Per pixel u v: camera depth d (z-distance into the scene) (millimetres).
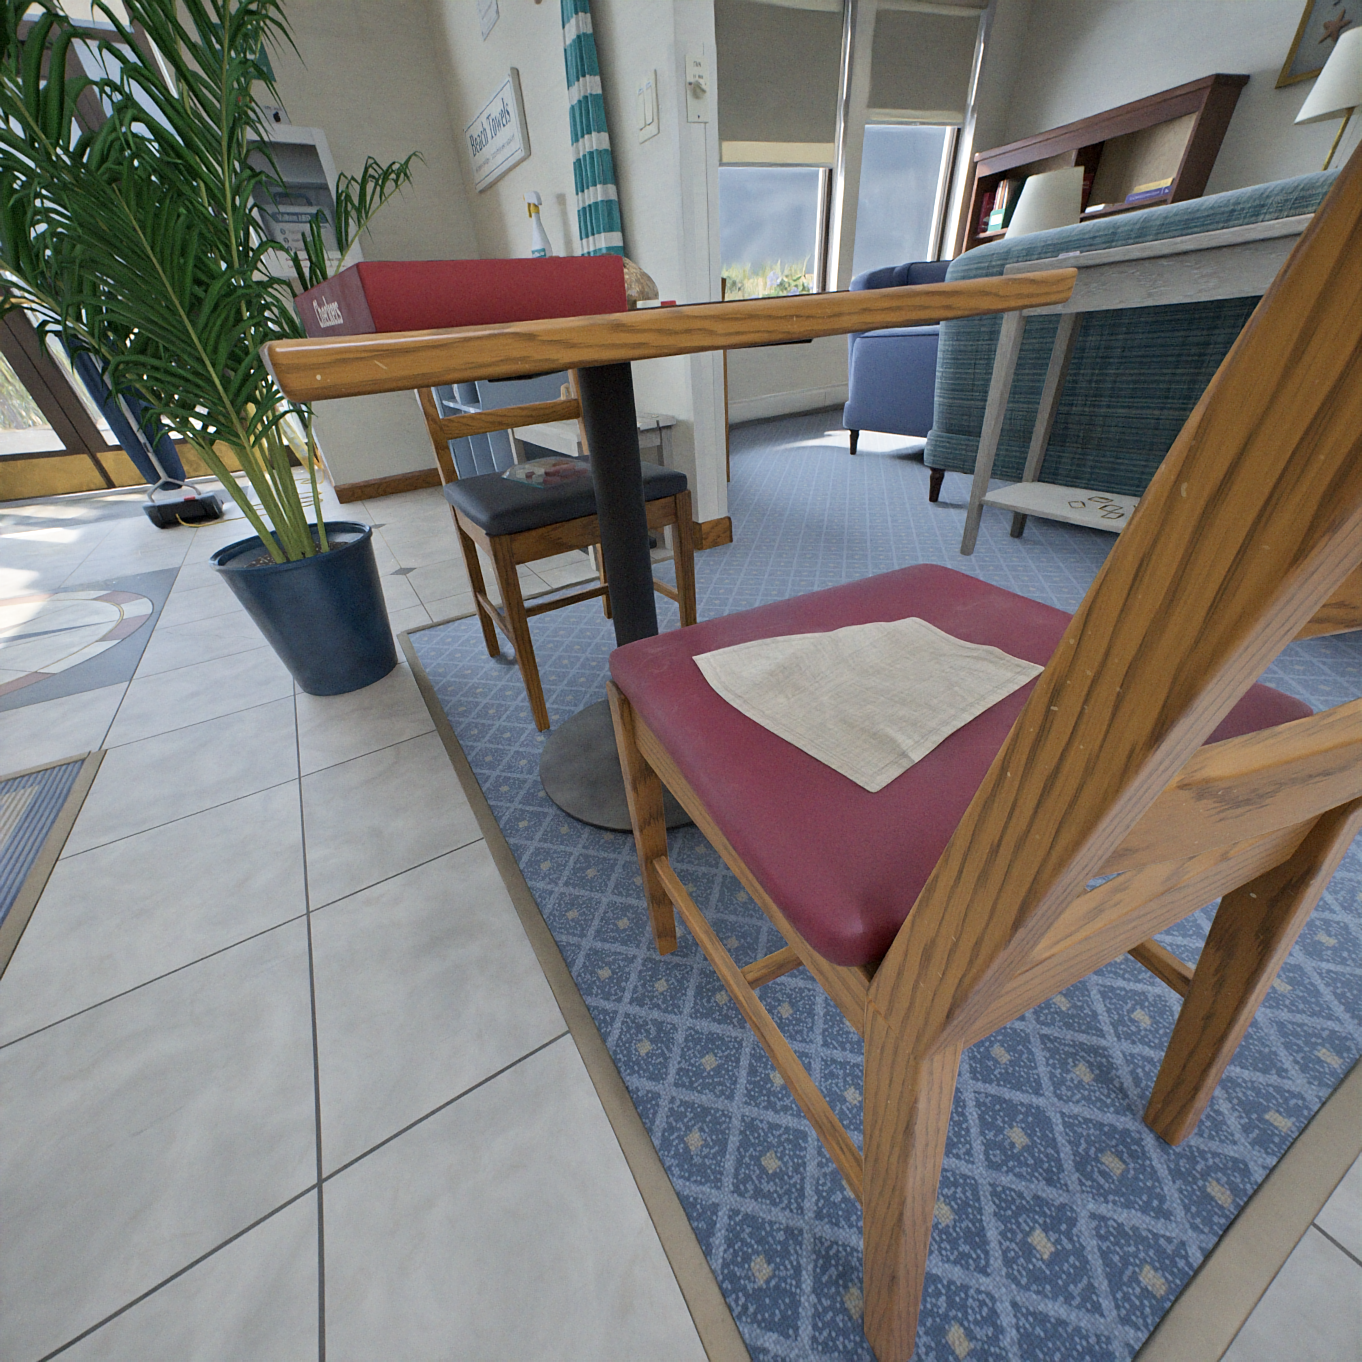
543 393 2476
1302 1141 604
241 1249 594
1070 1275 535
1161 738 144
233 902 959
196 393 1088
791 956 586
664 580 1976
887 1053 316
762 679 473
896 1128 333
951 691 451
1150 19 3720
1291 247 1175
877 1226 405
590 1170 618
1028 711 174
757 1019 536
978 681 460
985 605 574
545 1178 616
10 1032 809
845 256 4245
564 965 815
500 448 2486
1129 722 148
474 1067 713
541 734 1288
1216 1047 525
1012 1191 582
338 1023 773
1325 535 110
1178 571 129
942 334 2134
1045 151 4041
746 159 3709
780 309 490
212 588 2277
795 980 775
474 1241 580
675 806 1036
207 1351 541
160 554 2729
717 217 1718
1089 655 152
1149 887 355
